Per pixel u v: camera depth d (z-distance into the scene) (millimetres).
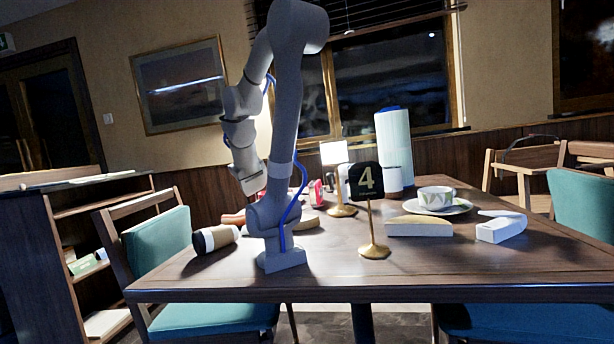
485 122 1546
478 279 366
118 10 1922
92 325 1412
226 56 1808
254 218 469
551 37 1417
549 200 1294
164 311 851
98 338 1317
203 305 844
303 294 412
